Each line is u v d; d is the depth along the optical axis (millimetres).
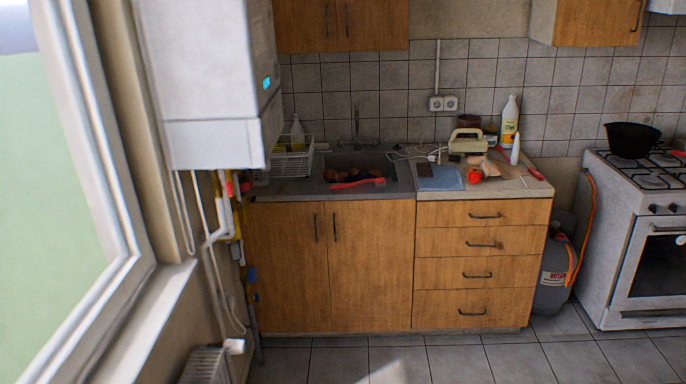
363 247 2020
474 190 1883
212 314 1674
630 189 1975
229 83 1189
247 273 1937
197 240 1545
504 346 2252
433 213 1933
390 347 2284
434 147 2352
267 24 1375
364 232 1983
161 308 1211
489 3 2087
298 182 2031
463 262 2047
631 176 2003
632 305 2152
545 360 2155
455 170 2063
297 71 2249
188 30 1127
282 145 2377
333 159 2350
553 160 2445
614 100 2277
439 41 2156
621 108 2295
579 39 1848
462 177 2004
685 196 1879
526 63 2205
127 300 1219
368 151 2345
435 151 2300
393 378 2105
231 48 1147
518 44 2164
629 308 2161
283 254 2046
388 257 2042
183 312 1402
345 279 2104
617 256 2092
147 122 1193
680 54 2158
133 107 1172
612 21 1810
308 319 2223
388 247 2017
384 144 2419
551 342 2259
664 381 1991
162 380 1232
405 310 2184
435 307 2172
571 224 2322
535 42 2157
